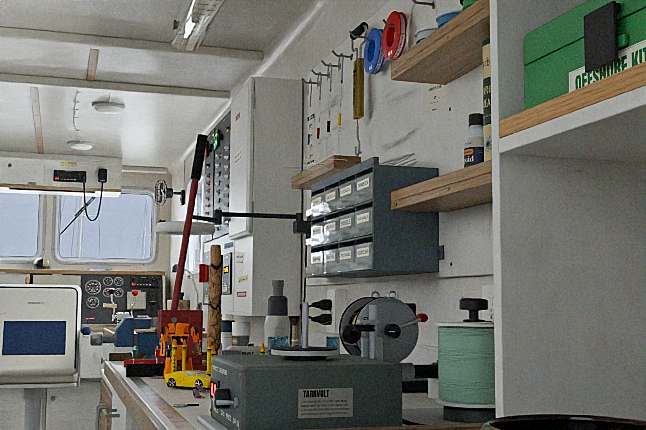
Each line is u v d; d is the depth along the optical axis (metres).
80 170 5.380
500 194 1.011
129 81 3.581
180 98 3.873
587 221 1.043
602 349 1.032
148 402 1.455
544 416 0.816
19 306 4.260
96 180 5.403
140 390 1.651
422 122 1.821
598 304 1.036
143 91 3.623
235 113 2.919
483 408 1.178
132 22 2.824
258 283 2.670
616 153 1.009
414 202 1.547
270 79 2.746
